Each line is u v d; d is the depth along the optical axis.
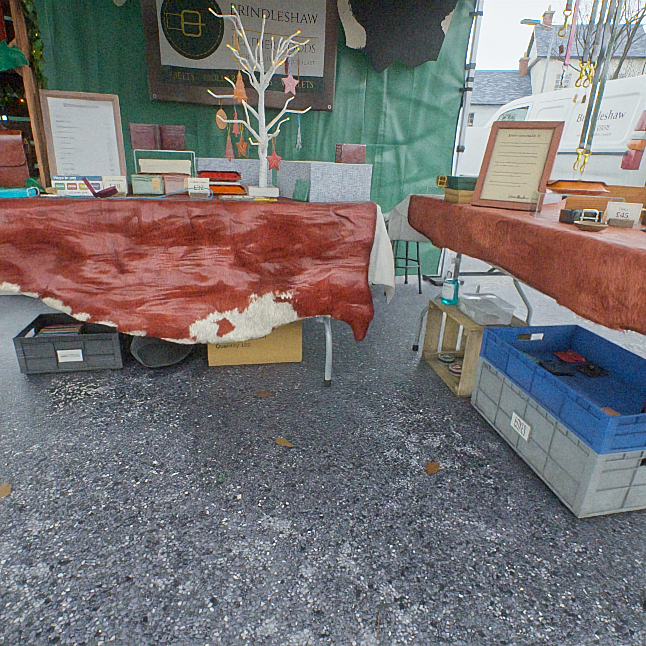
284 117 2.842
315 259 1.537
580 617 0.924
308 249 1.518
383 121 2.966
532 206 1.494
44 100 1.429
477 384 1.665
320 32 2.666
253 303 1.528
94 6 2.444
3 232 1.262
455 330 2.095
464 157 6.457
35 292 1.337
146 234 1.365
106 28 2.494
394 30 2.709
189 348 1.906
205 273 1.452
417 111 2.992
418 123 3.020
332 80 2.775
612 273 0.932
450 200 1.734
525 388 1.392
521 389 1.402
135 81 2.628
